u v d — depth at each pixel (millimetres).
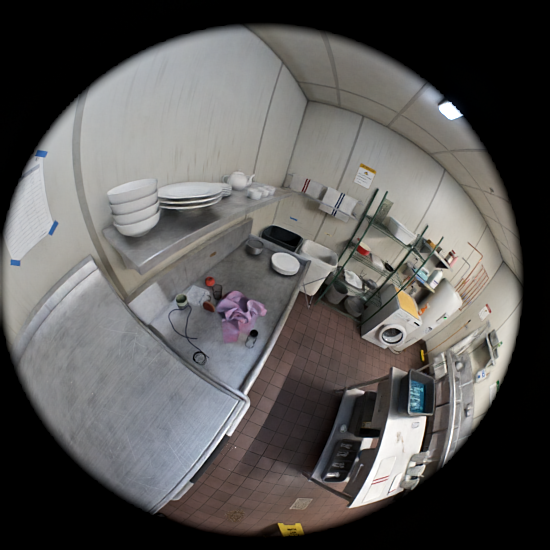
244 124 641
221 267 1244
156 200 338
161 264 758
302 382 1450
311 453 825
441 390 694
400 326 1451
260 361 717
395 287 1704
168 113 276
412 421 419
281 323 904
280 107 733
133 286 621
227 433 391
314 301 2367
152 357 232
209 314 926
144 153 336
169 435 137
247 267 1308
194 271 1017
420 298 1660
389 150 897
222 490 400
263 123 757
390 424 460
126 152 269
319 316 2171
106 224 362
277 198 898
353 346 1880
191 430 158
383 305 1693
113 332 232
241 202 675
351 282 1875
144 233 362
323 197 1575
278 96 607
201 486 390
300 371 1544
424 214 1077
